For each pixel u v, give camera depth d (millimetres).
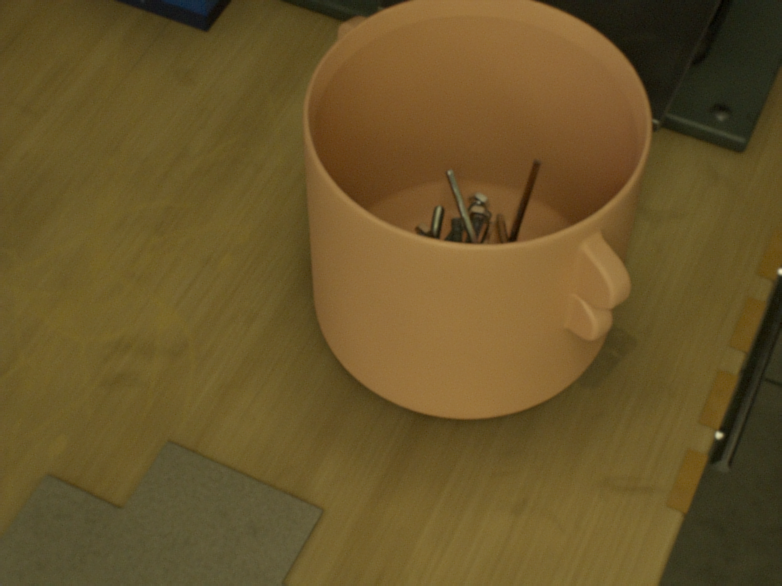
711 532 1653
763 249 760
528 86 687
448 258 571
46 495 670
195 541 656
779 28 841
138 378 710
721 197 781
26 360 716
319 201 606
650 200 779
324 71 627
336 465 682
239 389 707
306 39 851
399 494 673
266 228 766
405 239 571
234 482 674
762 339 842
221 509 666
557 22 647
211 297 740
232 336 725
